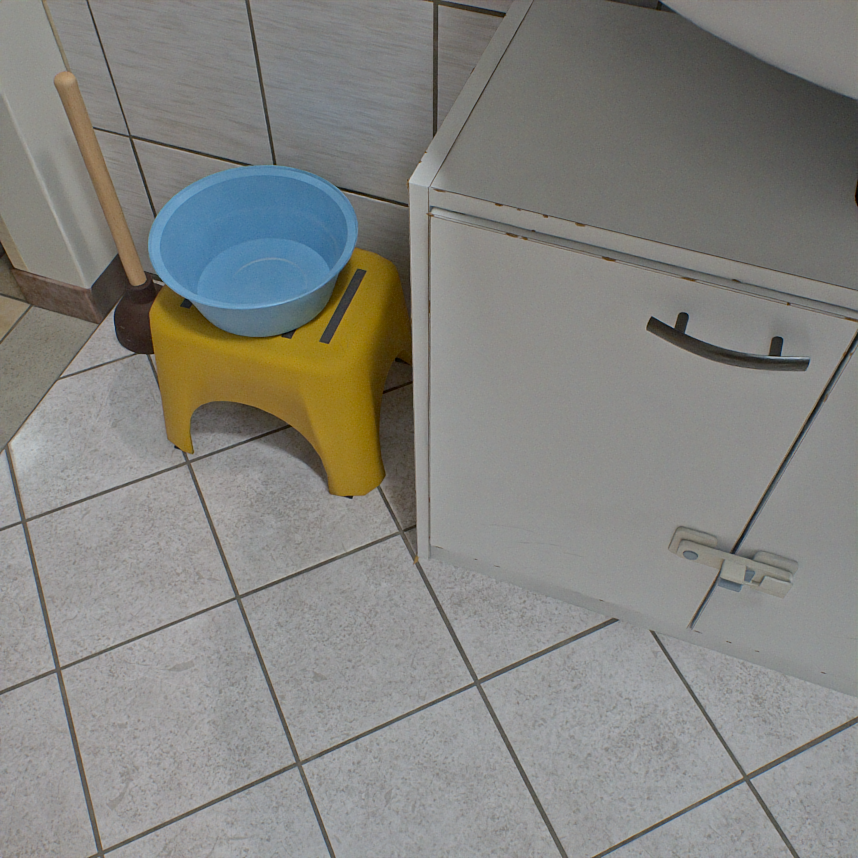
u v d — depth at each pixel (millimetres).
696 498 786
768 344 621
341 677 995
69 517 1113
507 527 940
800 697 982
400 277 1160
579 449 791
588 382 717
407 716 972
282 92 994
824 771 937
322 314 1013
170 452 1169
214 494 1132
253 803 919
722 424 700
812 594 838
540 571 989
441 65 897
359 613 1039
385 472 1151
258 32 944
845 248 592
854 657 898
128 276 1202
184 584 1061
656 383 691
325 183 1015
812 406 652
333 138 1020
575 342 687
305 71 962
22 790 927
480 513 937
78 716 971
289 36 934
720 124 668
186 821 910
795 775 935
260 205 1050
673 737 957
